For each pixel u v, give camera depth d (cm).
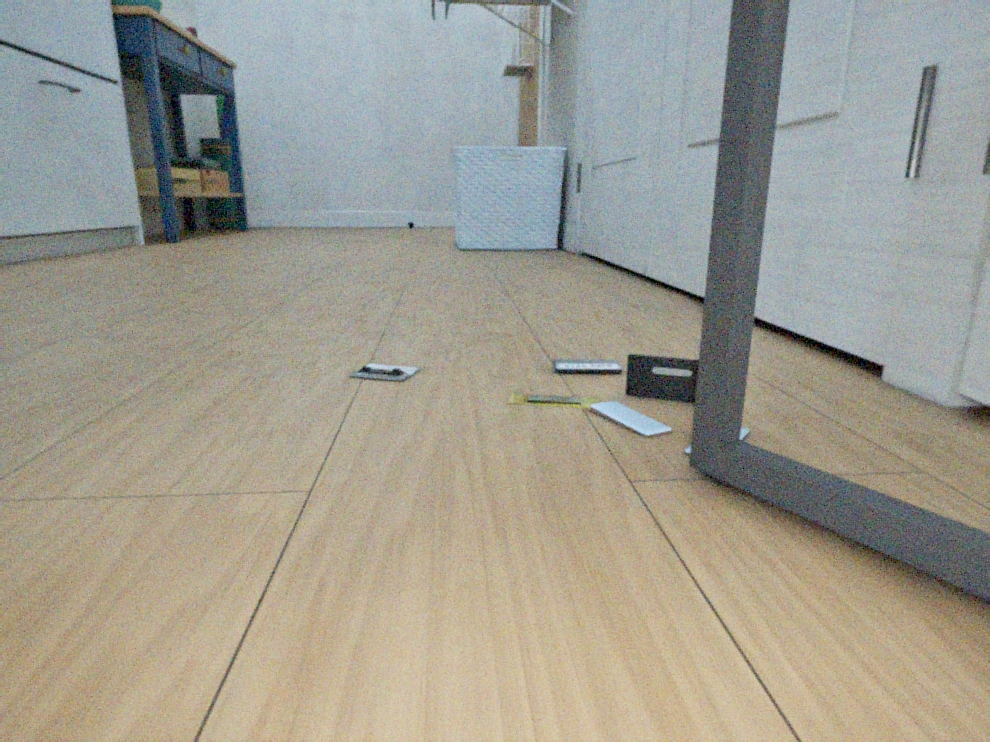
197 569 28.9
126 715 20.7
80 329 81.4
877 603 26.7
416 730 20.2
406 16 349.7
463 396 54.5
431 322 87.2
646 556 30.2
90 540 31.3
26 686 22.0
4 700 21.3
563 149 204.1
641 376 54.1
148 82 223.5
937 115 52.9
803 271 73.9
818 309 71.0
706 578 28.4
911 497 36.3
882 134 60.2
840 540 31.7
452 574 28.6
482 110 365.8
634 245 140.1
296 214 371.9
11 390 55.6
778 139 79.8
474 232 210.2
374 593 27.2
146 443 43.7
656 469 39.9
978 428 47.4
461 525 32.9
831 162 68.2
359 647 23.9
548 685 22.1
